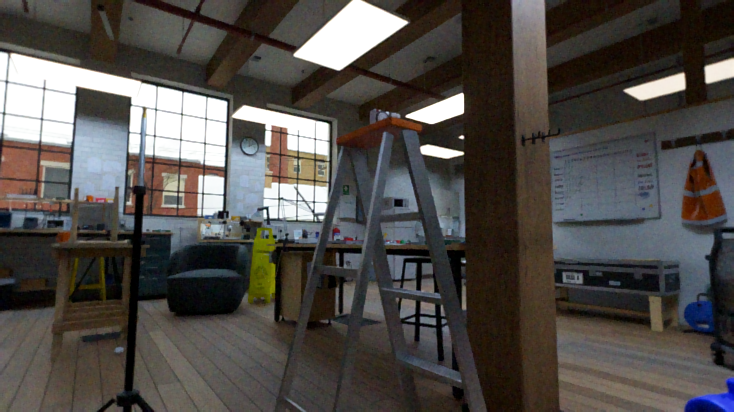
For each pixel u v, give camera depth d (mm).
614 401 1855
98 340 2971
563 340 3016
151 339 3001
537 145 1700
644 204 3936
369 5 3232
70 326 2531
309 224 7302
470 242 1758
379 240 1537
